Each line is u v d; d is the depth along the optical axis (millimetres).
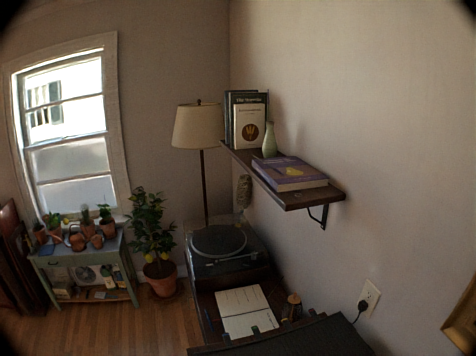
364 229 637
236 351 561
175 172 1869
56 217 1579
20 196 1475
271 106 1131
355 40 542
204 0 1453
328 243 820
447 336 305
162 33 1470
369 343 598
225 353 555
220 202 2071
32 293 1444
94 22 1272
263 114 1122
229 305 1044
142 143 1716
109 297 1722
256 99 1113
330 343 563
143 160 1762
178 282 2023
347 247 717
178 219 2013
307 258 976
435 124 379
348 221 705
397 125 482
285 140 1047
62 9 1128
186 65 1610
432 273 406
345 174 698
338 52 621
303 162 882
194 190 1966
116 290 1809
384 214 557
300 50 809
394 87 465
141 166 1772
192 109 1347
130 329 1587
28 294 1469
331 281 813
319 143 808
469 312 276
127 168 1743
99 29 1307
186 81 1653
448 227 371
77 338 1384
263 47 1103
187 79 1650
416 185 451
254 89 1304
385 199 551
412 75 406
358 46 539
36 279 1585
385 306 548
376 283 589
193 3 1441
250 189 1533
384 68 478
